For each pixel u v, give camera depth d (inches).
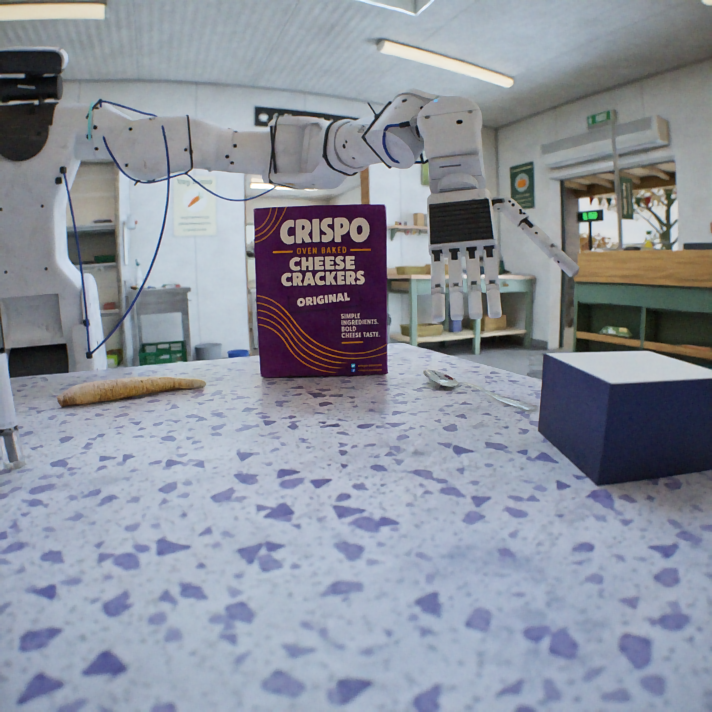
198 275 158.71
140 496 9.13
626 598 5.45
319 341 20.67
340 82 156.37
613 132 95.42
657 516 7.55
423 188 195.27
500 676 4.43
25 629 4.68
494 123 200.96
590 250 88.06
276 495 9.50
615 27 101.51
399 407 16.11
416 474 10.50
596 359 11.45
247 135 28.68
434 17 108.52
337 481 10.22
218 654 4.86
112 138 24.50
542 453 11.31
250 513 8.67
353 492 9.65
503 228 215.14
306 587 6.37
